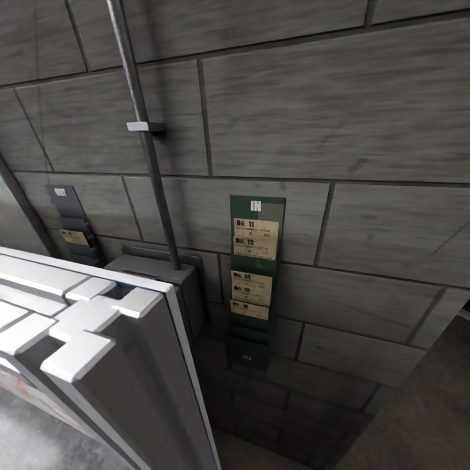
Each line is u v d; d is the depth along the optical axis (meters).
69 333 0.072
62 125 0.440
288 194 0.365
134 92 0.320
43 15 0.340
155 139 0.390
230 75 0.302
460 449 1.067
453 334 1.675
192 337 0.566
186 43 0.299
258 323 0.496
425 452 1.060
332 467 0.935
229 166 0.372
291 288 0.473
